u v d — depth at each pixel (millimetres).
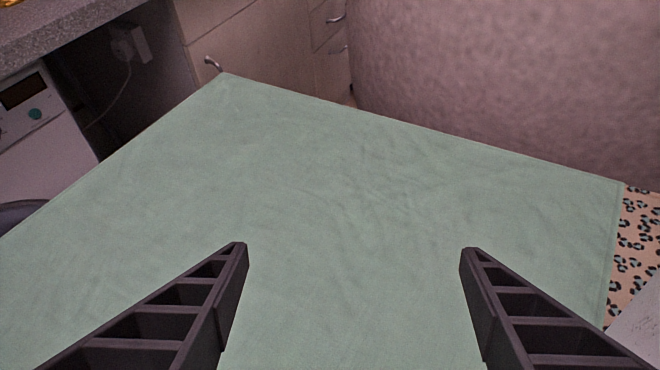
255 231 556
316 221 560
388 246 524
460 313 456
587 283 470
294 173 628
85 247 558
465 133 818
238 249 138
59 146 824
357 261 512
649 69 610
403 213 559
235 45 1135
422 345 434
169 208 597
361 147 659
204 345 106
